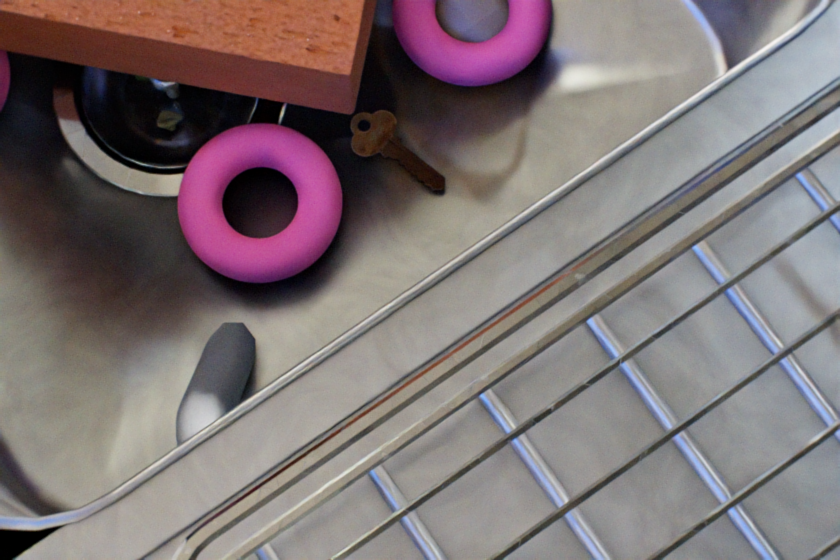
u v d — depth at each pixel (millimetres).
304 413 582
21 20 727
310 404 582
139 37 718
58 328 762
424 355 586
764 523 575
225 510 472
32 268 768
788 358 586
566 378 587
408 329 588
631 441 582
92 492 744
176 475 577
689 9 796
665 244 598
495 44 772
